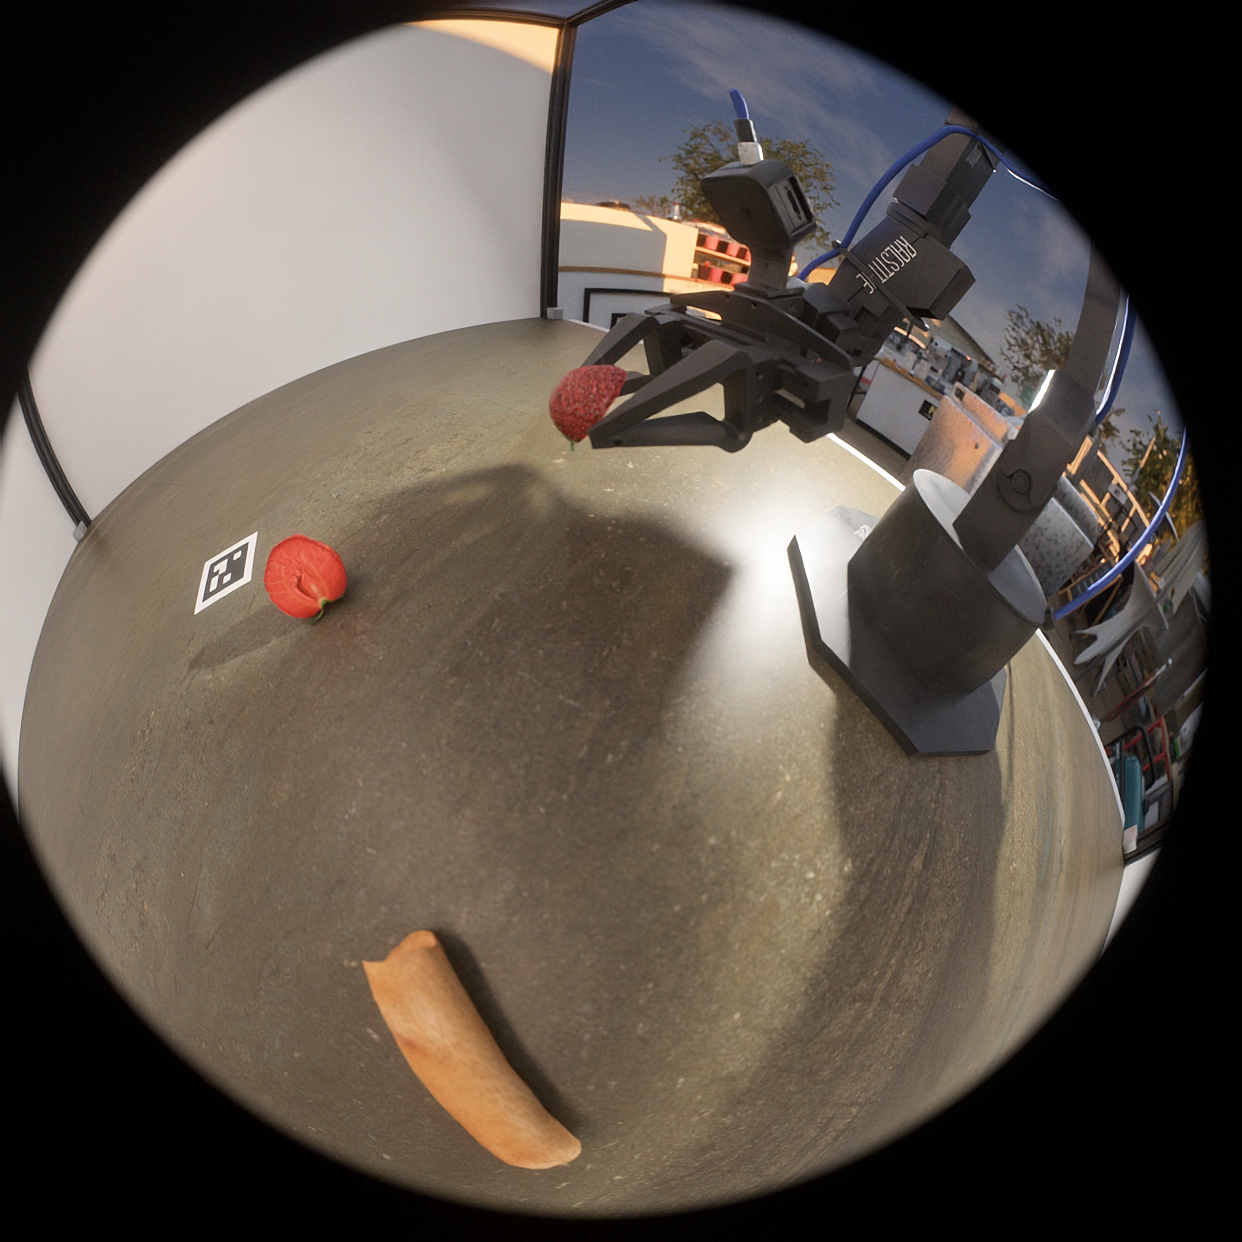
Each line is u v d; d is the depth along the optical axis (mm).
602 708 149
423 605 174
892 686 151
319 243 294
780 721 149
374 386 379
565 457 265
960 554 114
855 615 178
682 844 117
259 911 72
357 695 142
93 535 201
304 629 159
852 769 134
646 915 100
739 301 141
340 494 230
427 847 108
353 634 160
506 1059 57
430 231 398
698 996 78
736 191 86
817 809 123
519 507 225
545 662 161
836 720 149
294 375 454
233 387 376
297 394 398
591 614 178
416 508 221
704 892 105
